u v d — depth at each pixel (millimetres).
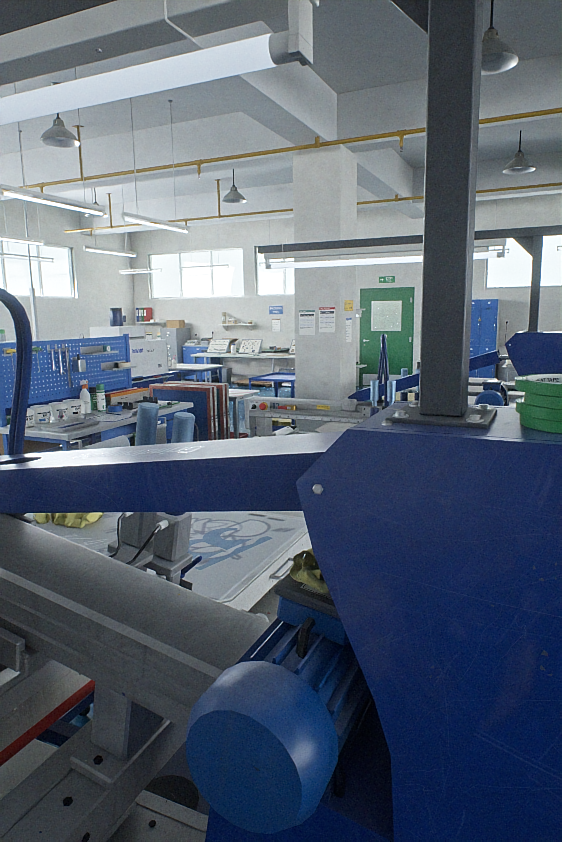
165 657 668
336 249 2941
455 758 454
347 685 512
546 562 433
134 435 4342
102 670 716
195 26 594
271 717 436
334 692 506
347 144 6633
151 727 799
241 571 1480
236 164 7365
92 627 711
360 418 3000
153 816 932
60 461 741
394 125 6385
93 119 7326
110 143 7978
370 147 6693
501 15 4891
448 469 464
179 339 14180
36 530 880
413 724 468
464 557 457
